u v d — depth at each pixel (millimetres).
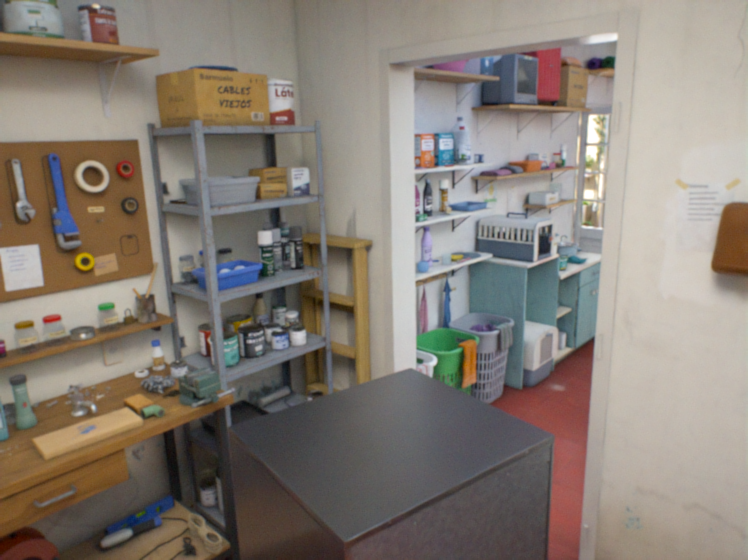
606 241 1925
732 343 1737
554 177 5030
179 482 2562
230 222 2630
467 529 1347
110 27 1932
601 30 1803
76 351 2201
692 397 1847
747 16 1554
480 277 4127
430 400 1709
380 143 2524
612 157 1857
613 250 1915
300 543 1299
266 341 2672
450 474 1332
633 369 1959
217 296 2205
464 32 2139
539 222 3878
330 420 1603
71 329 2134
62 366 2171
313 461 1401
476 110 3956
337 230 2823
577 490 2914
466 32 2133
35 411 2038
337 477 1332
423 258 3577
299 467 1377
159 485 2556
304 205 2945
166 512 2469
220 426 2147
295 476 1340
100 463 1802
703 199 1712
